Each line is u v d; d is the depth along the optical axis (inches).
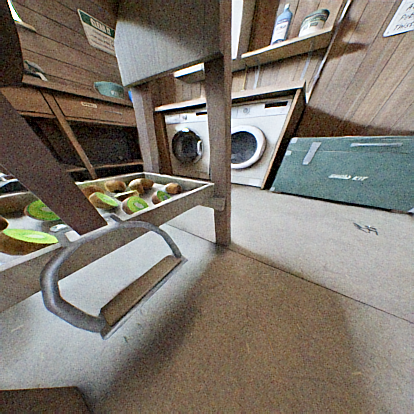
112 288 15.82
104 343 11.46
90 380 9.66
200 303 14.38
